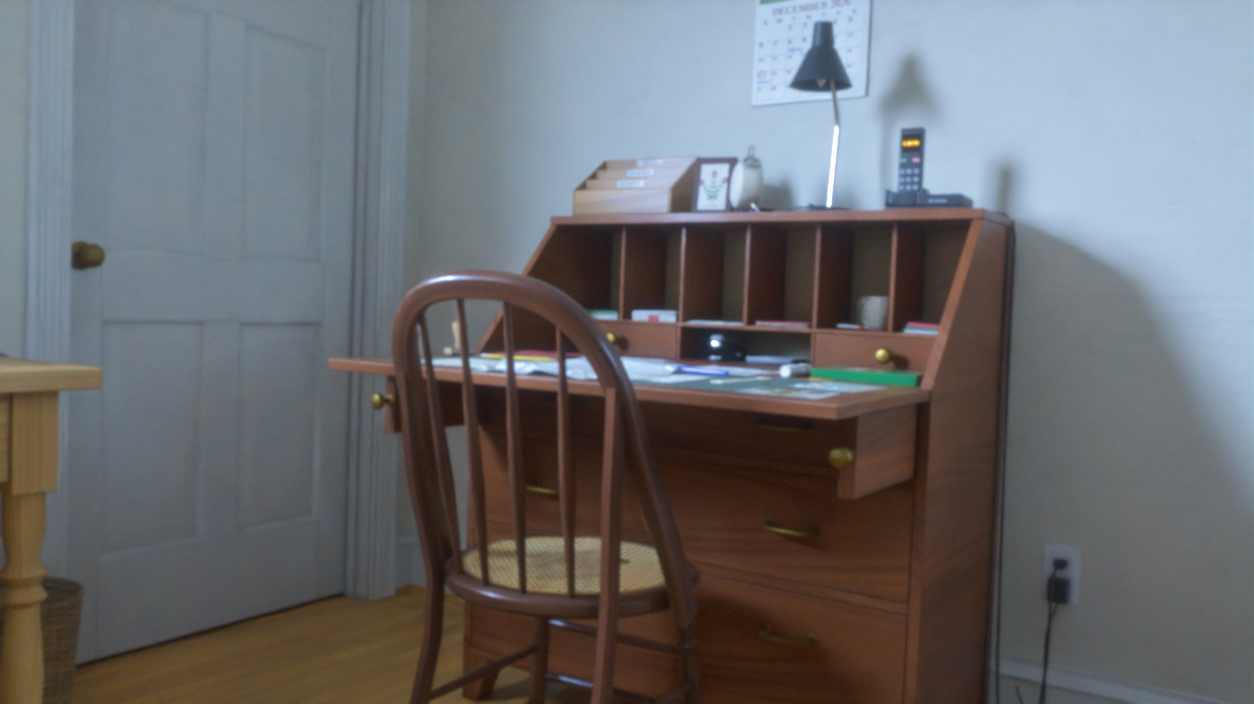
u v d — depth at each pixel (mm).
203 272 2537
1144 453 1978
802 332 2321
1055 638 2073
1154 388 1967
